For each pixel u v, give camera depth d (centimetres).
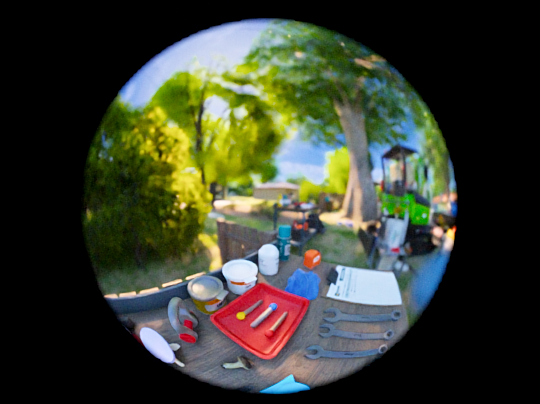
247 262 38.0
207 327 15.2
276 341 13.7
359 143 441.1
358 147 448.9
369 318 12.4
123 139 44.9
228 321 18.7
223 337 13.5
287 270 45.3
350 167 521.1
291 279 35.7
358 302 20.4
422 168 123.1
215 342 11.3
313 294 28.4
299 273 38.3
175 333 9.0
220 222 138.1
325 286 32.2
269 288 31.4
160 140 116.4
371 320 11.4
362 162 446.8
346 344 8.2
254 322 18.5
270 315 22.3
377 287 22.7
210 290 23.1
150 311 10.6
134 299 8.1
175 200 119.4
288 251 53.2
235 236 128.8
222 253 141.4
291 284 33.5
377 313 12.7
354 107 397.8
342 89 332.2
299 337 14.5
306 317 20.7
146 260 104.9
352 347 6.4
